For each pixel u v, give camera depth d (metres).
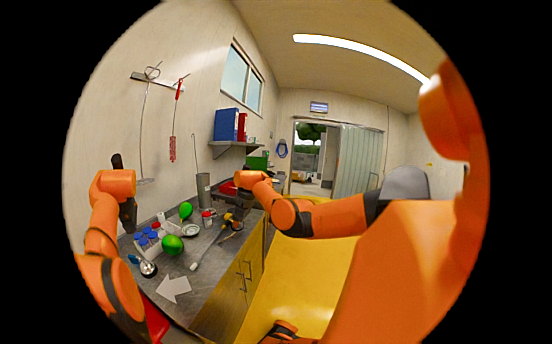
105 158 0.219
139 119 0.374
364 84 2.057
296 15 0.648
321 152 5.919
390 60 0.849
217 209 0.831
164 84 0.432
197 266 0.369
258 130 2.226
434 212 0.055
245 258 0.616
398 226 0.070
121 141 0.300
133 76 0.203
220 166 1.287
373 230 0.102
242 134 1.204
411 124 2.358
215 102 0.987
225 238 0.549
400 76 1.119
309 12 0.553
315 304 0.865
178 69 0.477
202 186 0.750
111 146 0.243
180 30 0.258
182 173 0.798
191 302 0.223
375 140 3.014
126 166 0.359
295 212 0.290
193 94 0.709
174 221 0.604
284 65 2.040
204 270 0.361
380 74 1.421
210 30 0.483
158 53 0.260
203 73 0.709
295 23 0.815
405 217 0.070
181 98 0.618
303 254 1.596
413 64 0.589
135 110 0.327
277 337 0.276
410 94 1.440
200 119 0.870
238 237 0.584
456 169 0.794
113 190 0.127
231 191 1.063
